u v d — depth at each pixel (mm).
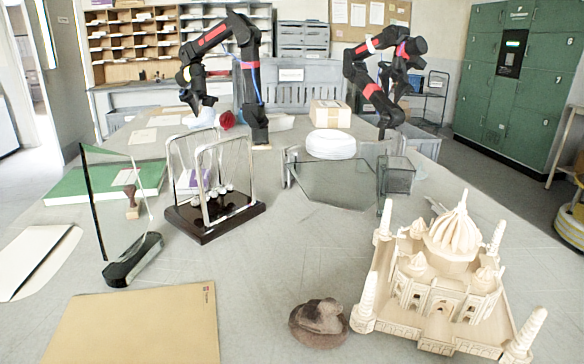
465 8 3918
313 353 345
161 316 384
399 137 922
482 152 3474
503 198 2370
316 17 3671
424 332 344
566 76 2287
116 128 3300
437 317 367
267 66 1453
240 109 1380
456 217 370
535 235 561
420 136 1750
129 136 1199
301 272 482
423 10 3866
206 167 888
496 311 367
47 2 2559
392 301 398
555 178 2728
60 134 2861
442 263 378
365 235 578
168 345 343
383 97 1047
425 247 408
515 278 449
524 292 418
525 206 2236
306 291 443
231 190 645
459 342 331
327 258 515
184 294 425
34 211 629
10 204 2162
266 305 417
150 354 329
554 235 1842
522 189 2537
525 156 2804
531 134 2708
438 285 350
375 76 4153
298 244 552
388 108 1010
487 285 337
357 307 388
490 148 3291
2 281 412
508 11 2773
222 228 569
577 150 2628
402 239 442
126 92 3585
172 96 3733
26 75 7514
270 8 3272
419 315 372
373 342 357
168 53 3485
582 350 322
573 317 368
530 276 450
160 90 3670
